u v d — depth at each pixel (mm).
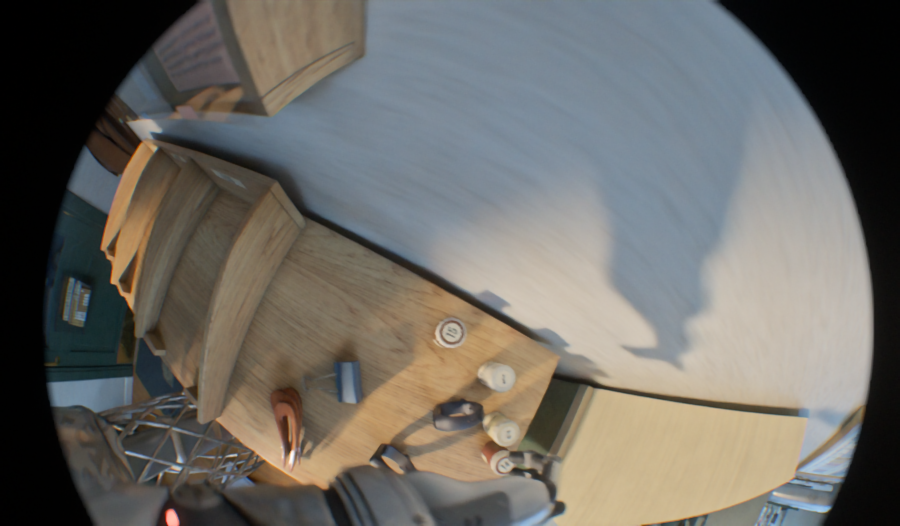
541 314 283
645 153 59
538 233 150
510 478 109
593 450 371
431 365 312
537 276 205
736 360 113
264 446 247
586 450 386
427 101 83
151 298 171
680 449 211
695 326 127
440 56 56
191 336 226
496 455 276
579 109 59
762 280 53
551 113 67
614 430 352
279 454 252
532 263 190
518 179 114
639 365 258
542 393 344
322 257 290
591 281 167
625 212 94
